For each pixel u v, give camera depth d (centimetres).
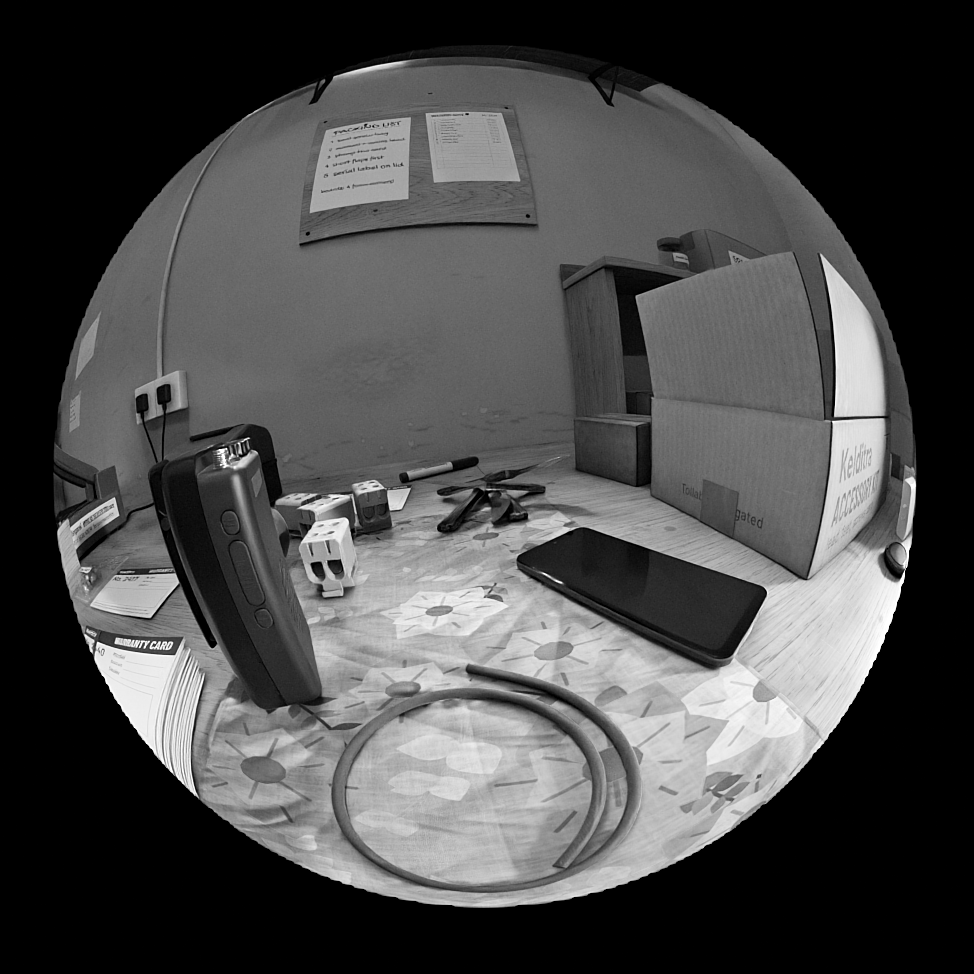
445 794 8.9
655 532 28.8
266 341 61.2
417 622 20.2
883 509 19.4
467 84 49.7
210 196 45.2
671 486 33.5
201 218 47.0
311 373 65.0
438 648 17.7
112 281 37.7
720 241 56.1
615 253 71.1
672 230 72.1
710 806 5.4
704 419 27.1
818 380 14.0
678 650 14.4
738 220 74.7
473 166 58.9
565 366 75.2
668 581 19.5
